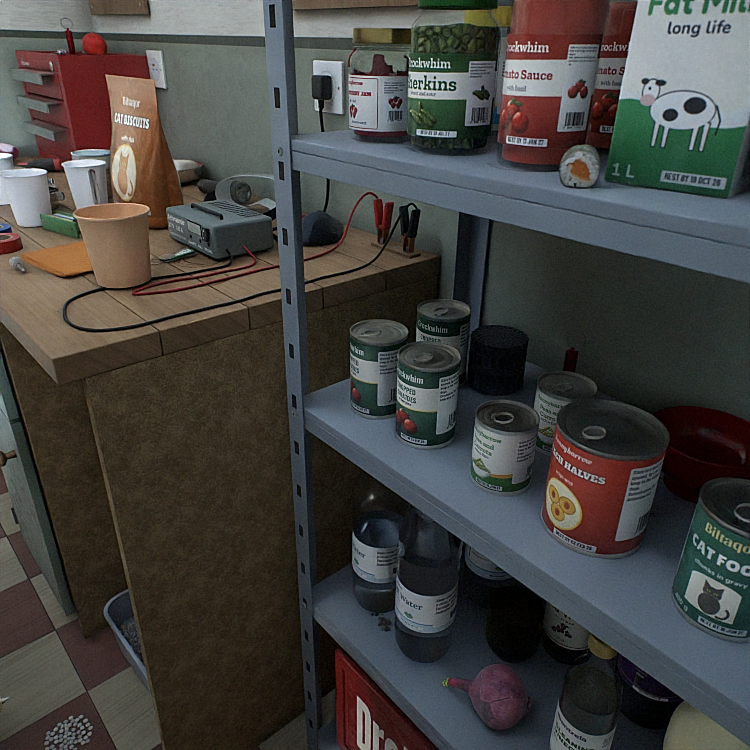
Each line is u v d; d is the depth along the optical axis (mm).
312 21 1143
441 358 748
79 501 1301
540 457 757
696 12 423
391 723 999
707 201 440
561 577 588
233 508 962
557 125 514
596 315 879
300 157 691
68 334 762
